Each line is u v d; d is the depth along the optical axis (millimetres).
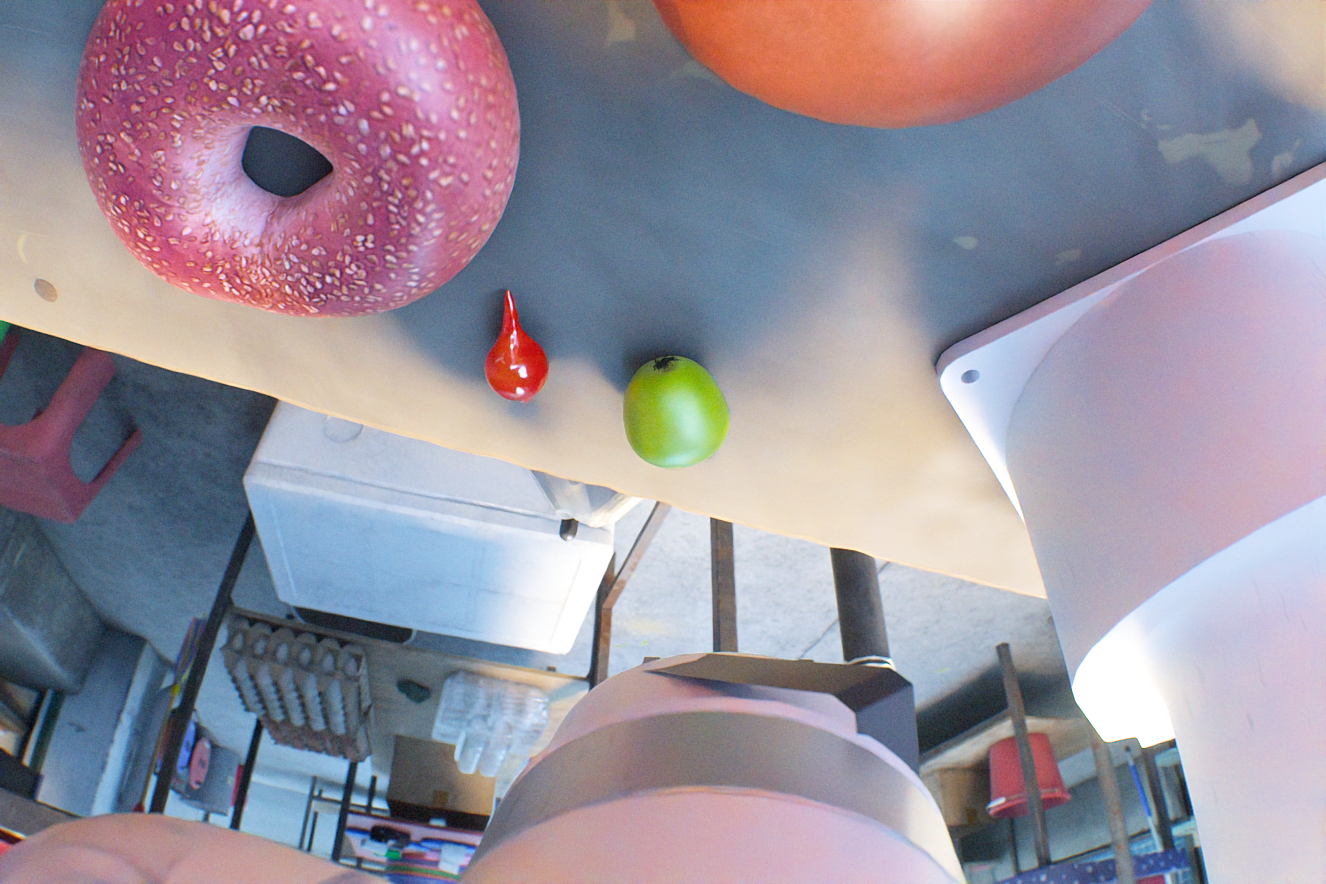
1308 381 110
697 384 170
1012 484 199
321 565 1149
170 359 184
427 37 101
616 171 143
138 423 1385
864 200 146
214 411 1353
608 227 154
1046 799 2061
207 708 2872
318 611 1870
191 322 173
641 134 137
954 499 225
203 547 1768
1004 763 2038
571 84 129
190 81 99
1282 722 104
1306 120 117
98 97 101
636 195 148
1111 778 1612
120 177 115
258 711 1518
